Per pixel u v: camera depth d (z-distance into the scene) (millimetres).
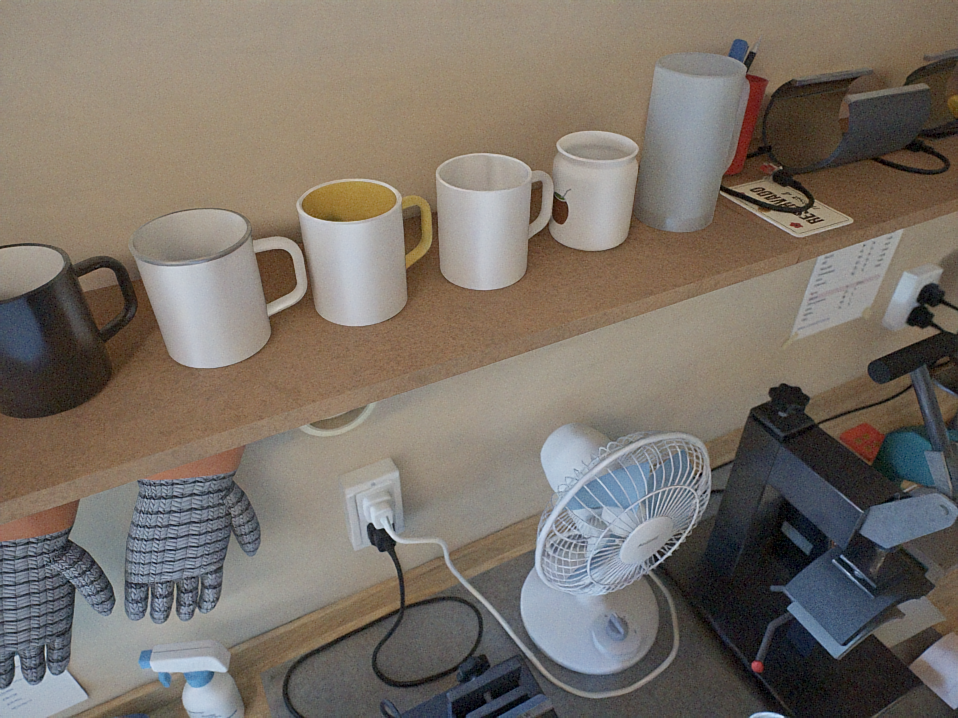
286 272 646
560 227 673
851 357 1402
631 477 796
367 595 1045
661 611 1079
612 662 996
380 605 1074
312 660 1015
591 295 617
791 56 871
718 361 1178
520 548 1171
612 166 625
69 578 712
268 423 494
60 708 891
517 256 613
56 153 554
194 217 539
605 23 722
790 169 814
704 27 784
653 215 709
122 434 477
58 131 547
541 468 1106
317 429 762
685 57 678
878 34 923
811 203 743
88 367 495
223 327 514
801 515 1085
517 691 854
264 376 527
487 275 610
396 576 1070
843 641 832
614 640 1001
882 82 981
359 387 517
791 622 1039
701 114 636
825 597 862
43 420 488
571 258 668
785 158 832
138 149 580
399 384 532
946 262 1370
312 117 633
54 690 869
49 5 502
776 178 786
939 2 945
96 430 480
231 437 485
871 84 972
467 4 643
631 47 753
